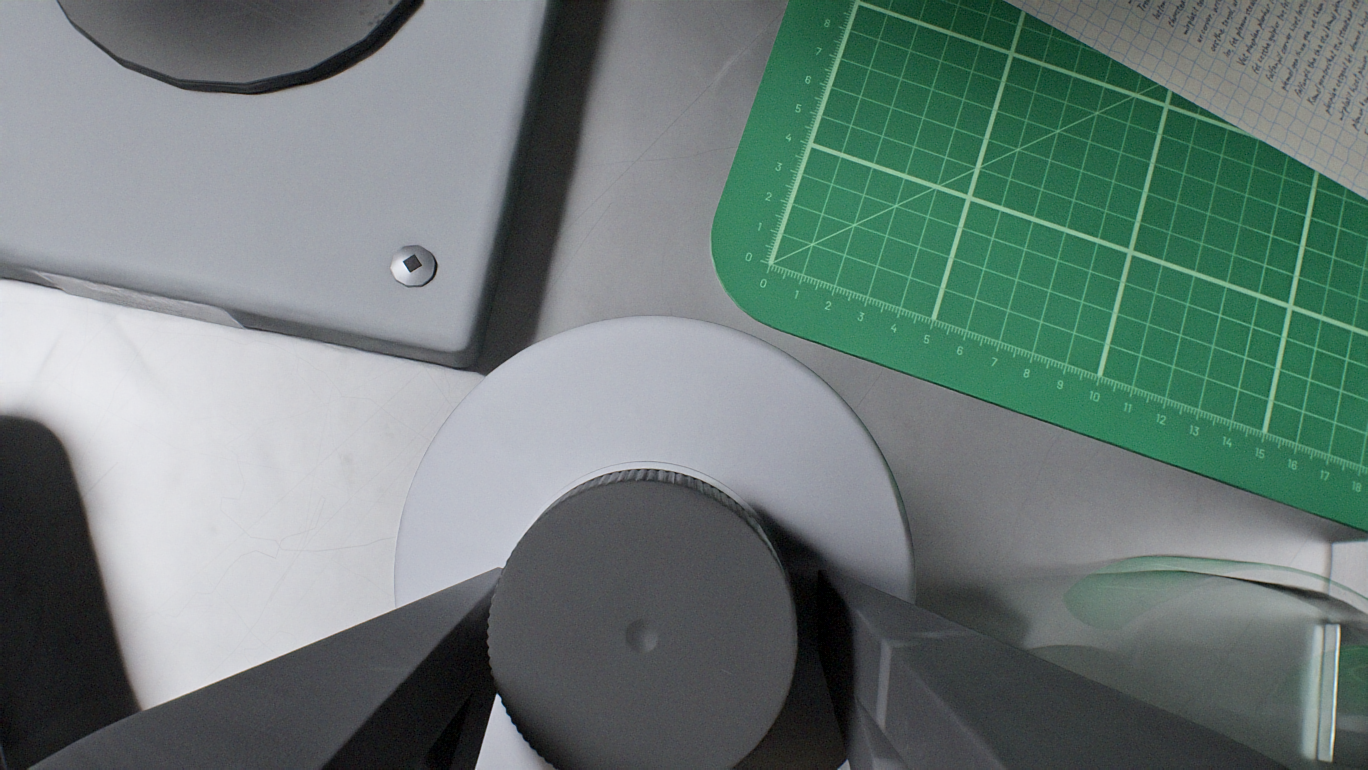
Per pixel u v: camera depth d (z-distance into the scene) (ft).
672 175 1.145
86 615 1.012
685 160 1.150
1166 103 1.190
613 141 1.149
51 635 1.006
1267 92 1.198
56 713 0.992
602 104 1.158
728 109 1.166
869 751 0.392
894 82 1.175
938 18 1.195
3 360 1.059
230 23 1.024
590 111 1.155
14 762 0.980
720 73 1.174
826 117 1.161
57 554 1.023
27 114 1.013
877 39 1.185
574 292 1.110
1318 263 1.159
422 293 0.999
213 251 0.995
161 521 1.035
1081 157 1.169
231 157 1.016
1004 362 1.113
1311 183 1.180
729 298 1.119
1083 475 1.102
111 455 1.046
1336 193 1.179
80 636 1.008
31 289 1.076
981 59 1.188
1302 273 1.156
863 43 1.183
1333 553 1.093
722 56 1.179
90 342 1.068
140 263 0.989
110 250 0.990
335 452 1.059
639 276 1.118
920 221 1.142
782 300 1.113
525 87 1.056
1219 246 1.156
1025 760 0.276
